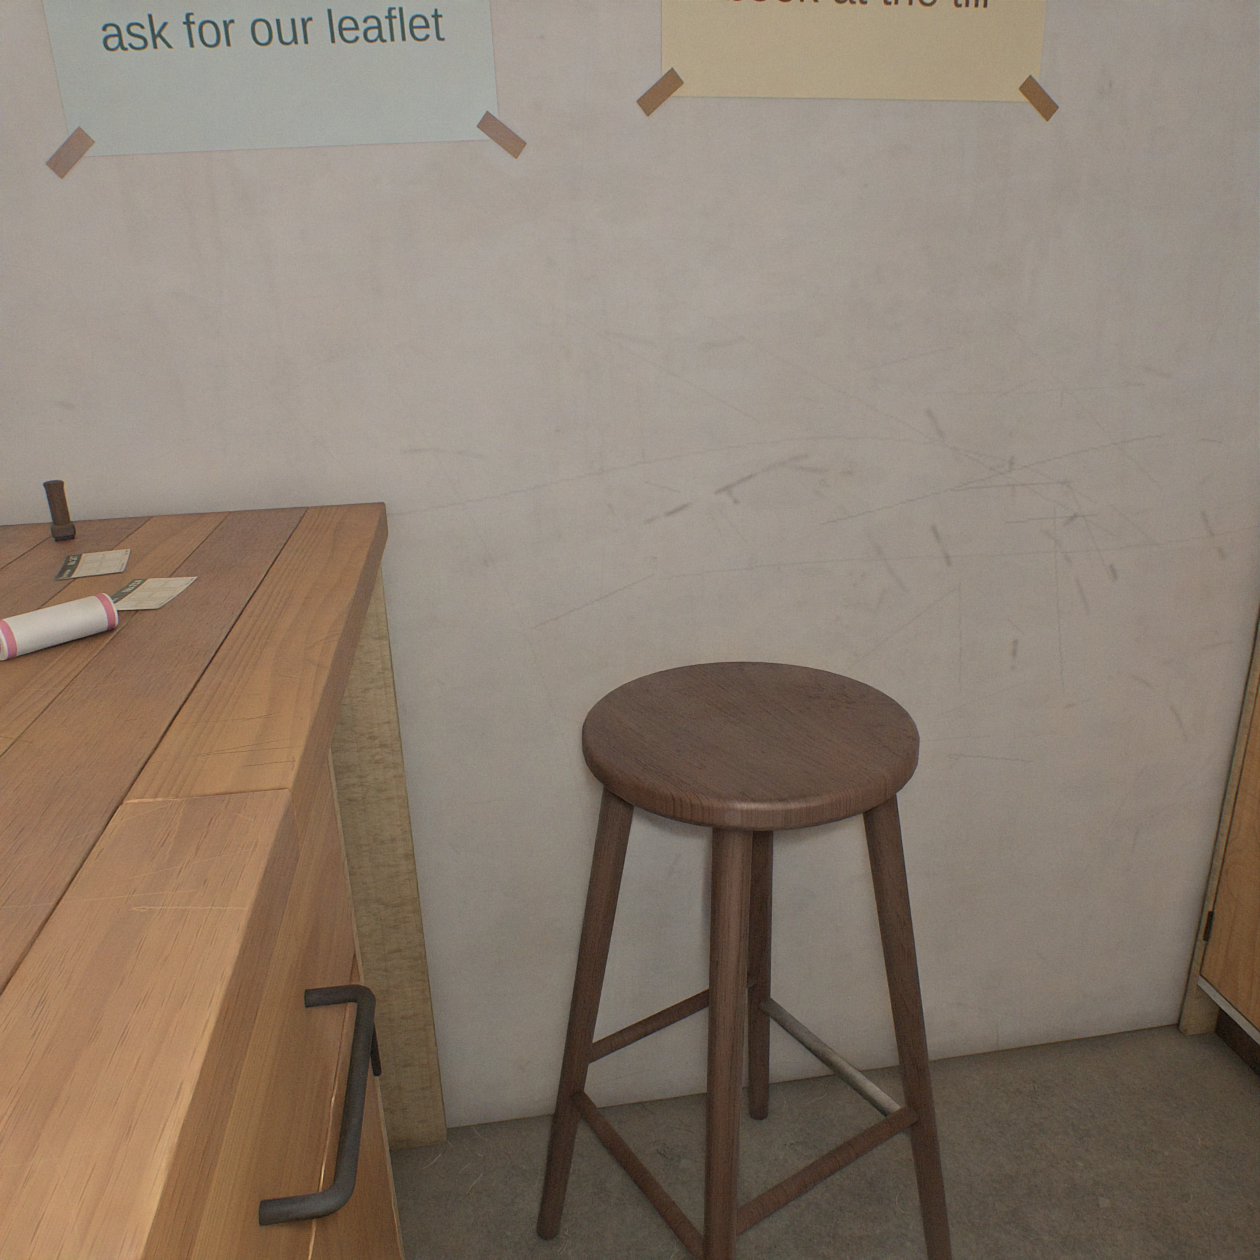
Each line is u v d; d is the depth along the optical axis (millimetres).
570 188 1074
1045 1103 1476
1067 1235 1273
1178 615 1363
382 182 1044
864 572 1272
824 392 1188
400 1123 1417
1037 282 1183
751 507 1222
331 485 1138
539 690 1259
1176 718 1419
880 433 1215
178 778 524
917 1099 1093
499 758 1281
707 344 1150
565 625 1236
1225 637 1387
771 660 1293
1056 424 1245
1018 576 1307
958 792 1404
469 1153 1423
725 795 860
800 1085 1525
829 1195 1342
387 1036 1365
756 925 1270
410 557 1179
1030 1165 1375
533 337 1118
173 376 1076
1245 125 1158
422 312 1092
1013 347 1205
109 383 1068
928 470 1240
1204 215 1186
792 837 1387
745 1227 980
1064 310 1199
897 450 1226
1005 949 1511
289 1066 510
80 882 435
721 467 1200
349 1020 702
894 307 1167
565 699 1268
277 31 984
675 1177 1376
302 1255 503
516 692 1255
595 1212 1328
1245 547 1344
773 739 965
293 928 547
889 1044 1539
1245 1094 1477
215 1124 343
